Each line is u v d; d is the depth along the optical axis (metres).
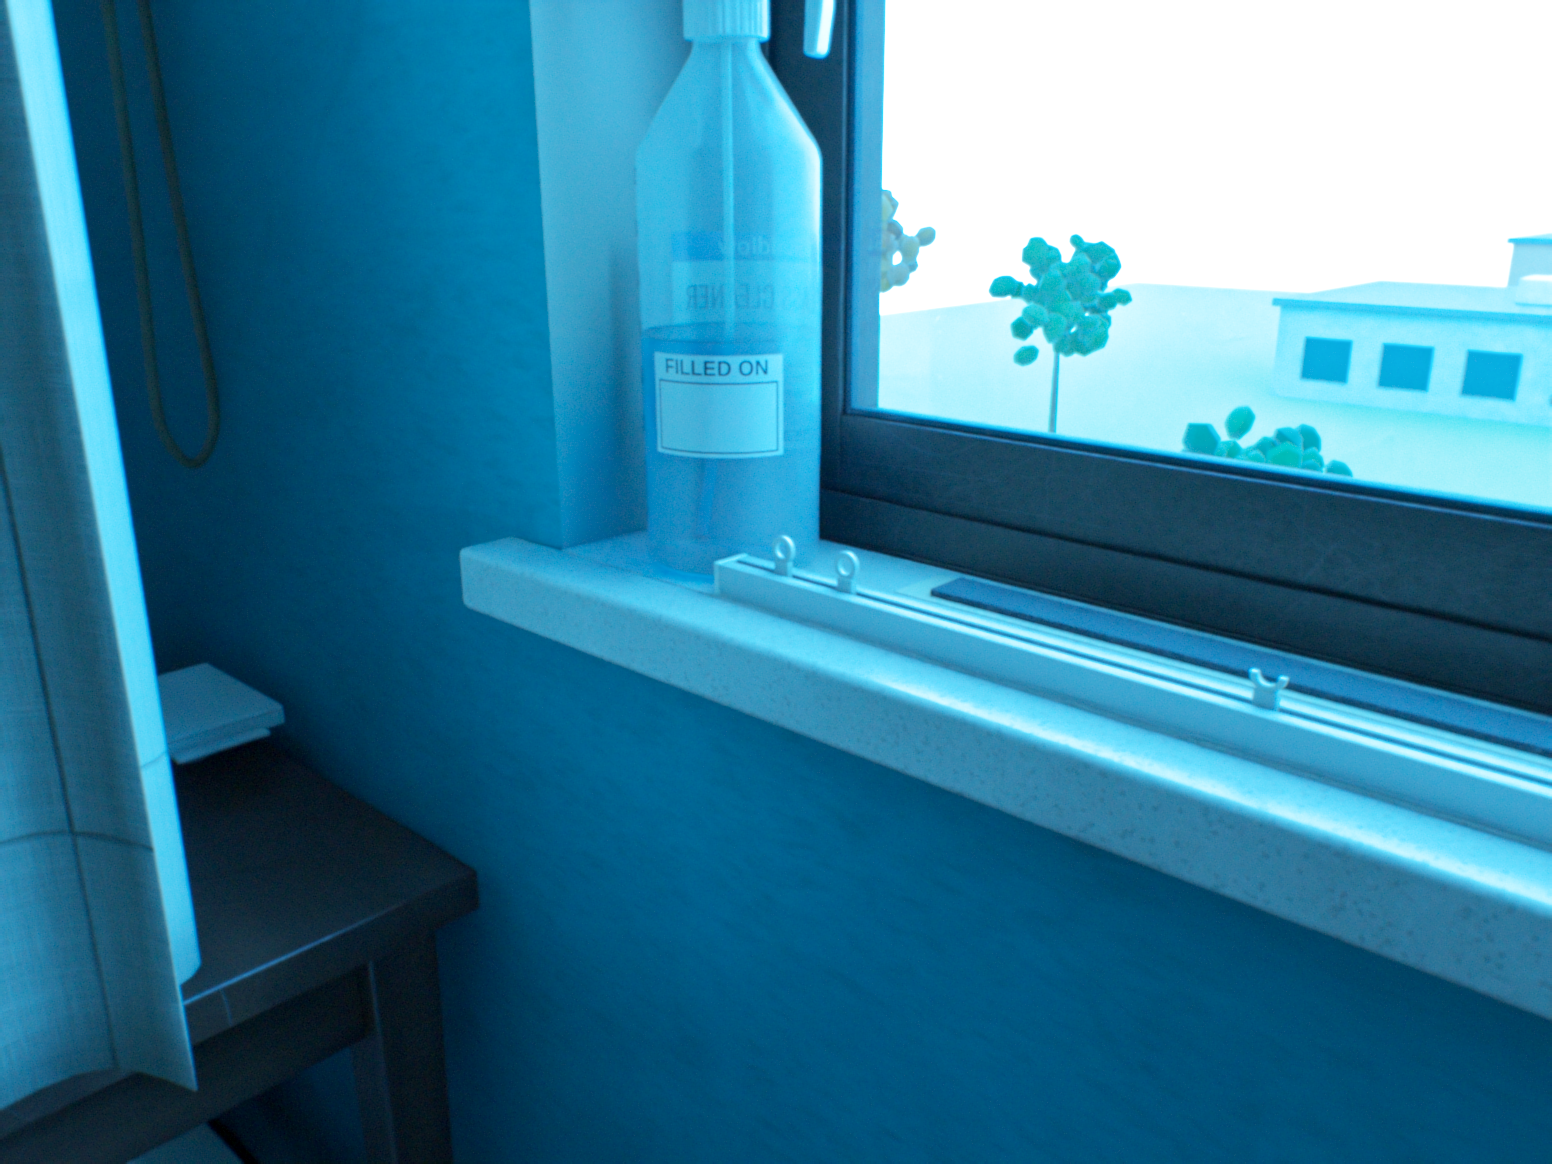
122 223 0.902
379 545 0.757
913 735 0.454
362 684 0.814
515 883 0.740
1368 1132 0.407
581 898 0.695
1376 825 0.362
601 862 0.673
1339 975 0.401
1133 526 0.532
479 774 0.739
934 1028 0.531
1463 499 0.447
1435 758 0.371
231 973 0.632
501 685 0.700
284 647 0.882
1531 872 0.337
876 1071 0.562
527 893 0.733
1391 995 0.391
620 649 0.560
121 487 0.483
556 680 0.663
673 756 0.610
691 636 0.525
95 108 0.888
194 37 0.768
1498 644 0.440
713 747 0.587
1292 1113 0.424
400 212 0.661
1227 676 0.467
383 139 0.656
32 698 0.439
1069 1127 0.493
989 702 0.446
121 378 0.970
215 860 0.736
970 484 0.584
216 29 0.747
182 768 0.851
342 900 0.695
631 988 0.682
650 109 0.615
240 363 0.827
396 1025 0.737
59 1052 0.477
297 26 0.687
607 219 0.610
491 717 0.715
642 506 0.665
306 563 0.829
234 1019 0.632
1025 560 0.566
